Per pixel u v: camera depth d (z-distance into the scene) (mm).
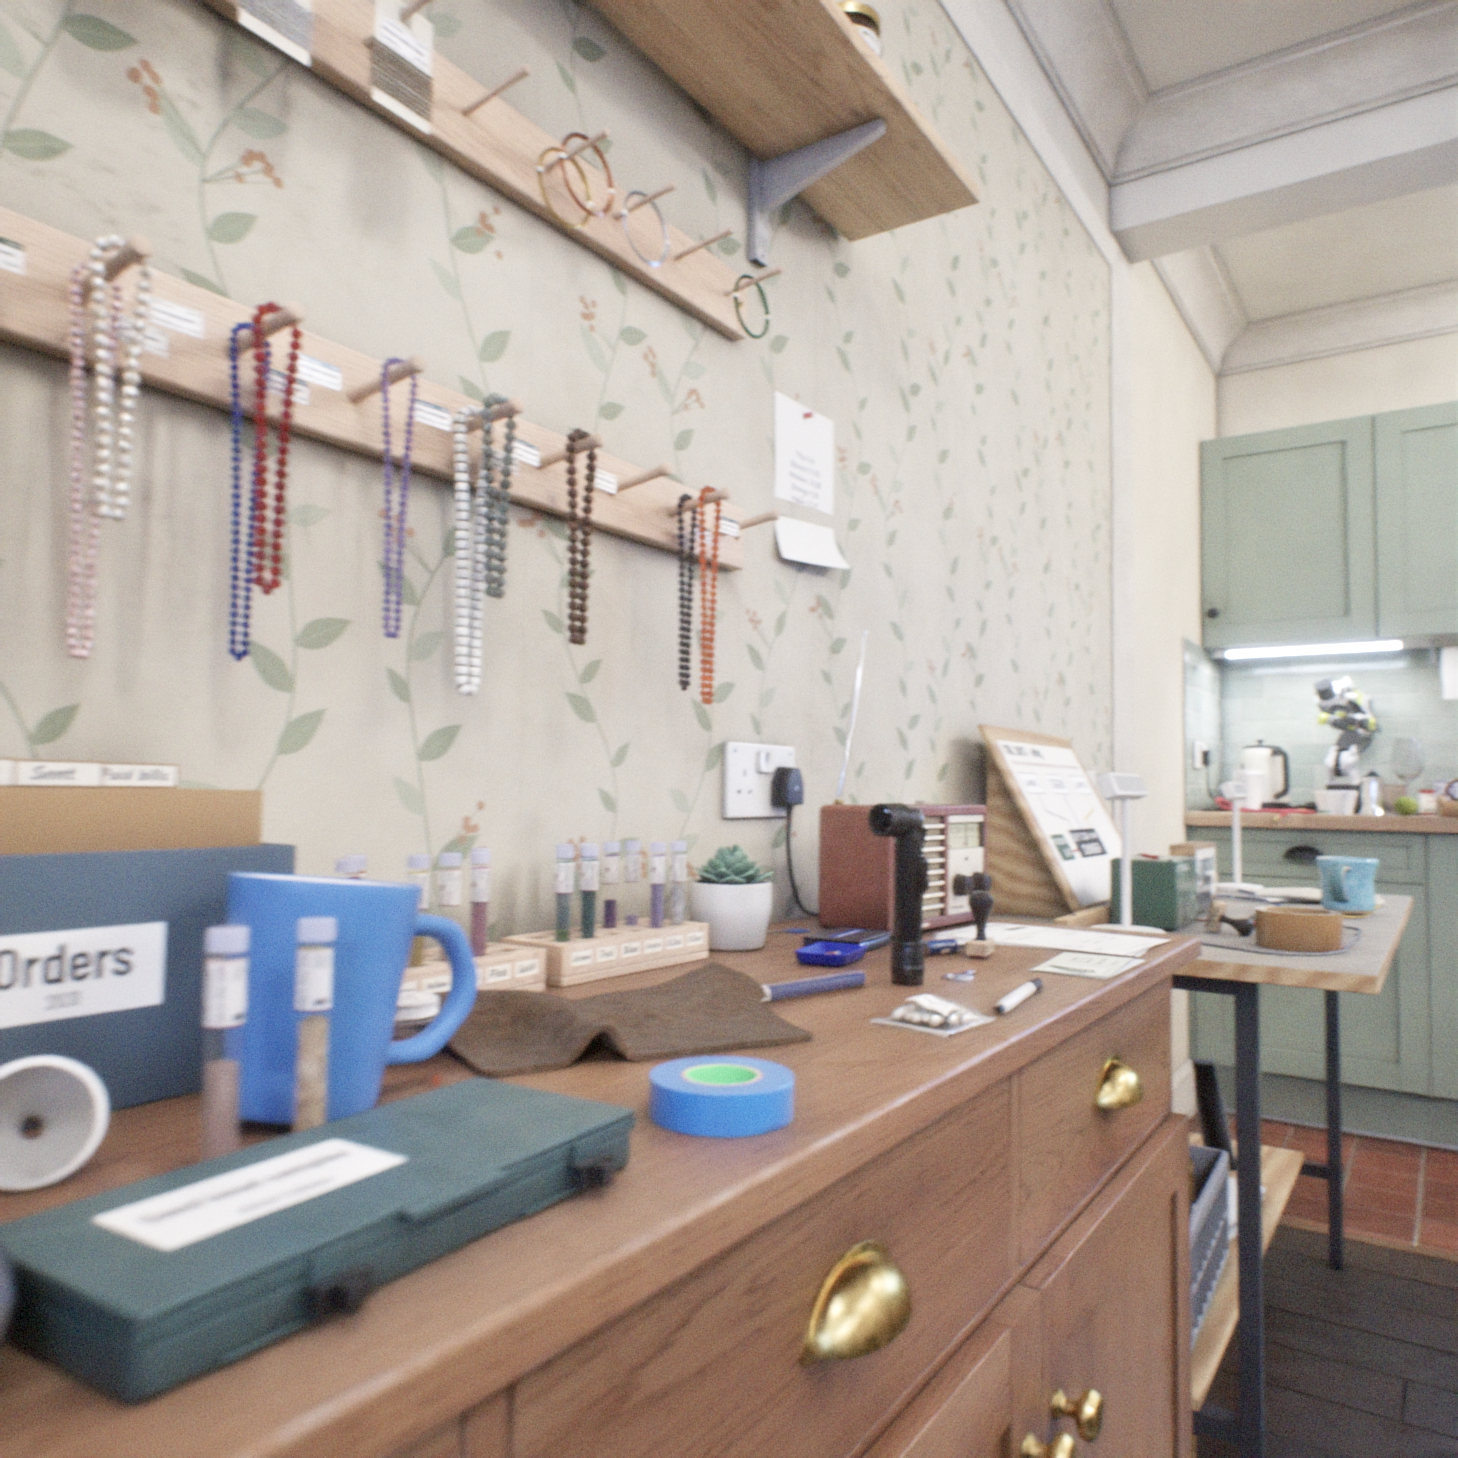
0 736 608
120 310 629
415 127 849
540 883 966
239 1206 341
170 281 677
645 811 1093
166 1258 304
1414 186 2450
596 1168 414
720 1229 418
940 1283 667
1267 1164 2170
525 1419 371
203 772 707
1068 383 2355
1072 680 2336
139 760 673
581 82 1033
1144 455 2939
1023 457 2094
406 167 856
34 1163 427
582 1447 394
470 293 910
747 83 1139
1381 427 3294
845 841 1184
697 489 1180
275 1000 481
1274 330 3707
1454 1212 2490
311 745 774
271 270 755
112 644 660
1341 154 2389
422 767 857
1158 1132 1129
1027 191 2146
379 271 832
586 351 1032
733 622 1234
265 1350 300
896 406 1613
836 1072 606
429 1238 354
